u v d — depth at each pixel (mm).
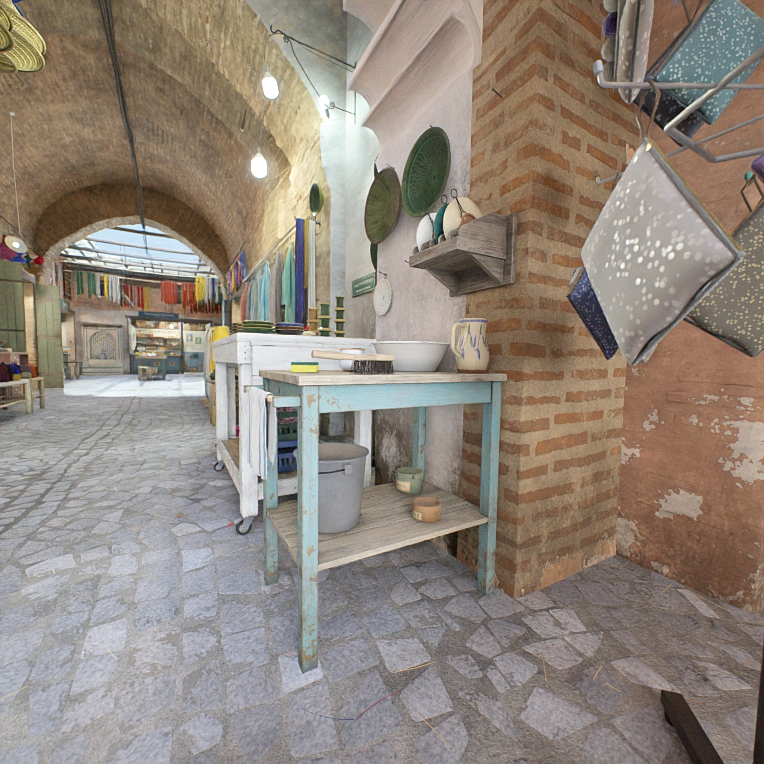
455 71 1345
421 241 1216
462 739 728
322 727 749
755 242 639
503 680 864
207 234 9816
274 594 1168
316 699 809
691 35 625
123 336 15153
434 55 1370
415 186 1516
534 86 1060
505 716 776
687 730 710
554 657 933
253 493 1540
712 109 628
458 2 1243
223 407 2377
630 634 1016
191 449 3002
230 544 1477
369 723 758
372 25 1764
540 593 1192
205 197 8545
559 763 689
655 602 1155
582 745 722
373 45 1509
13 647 942
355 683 853
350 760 689
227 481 2228
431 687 843
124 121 6545
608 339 687
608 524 1412
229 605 1113
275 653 936
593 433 1321
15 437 3335
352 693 827
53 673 865
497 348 1197
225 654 929
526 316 1102
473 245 1060
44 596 1142
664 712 785
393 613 1088
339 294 3559
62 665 888
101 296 14703
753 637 1013
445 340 1419
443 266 1223
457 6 1249
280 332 1652
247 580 1239
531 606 1128
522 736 738
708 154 615
